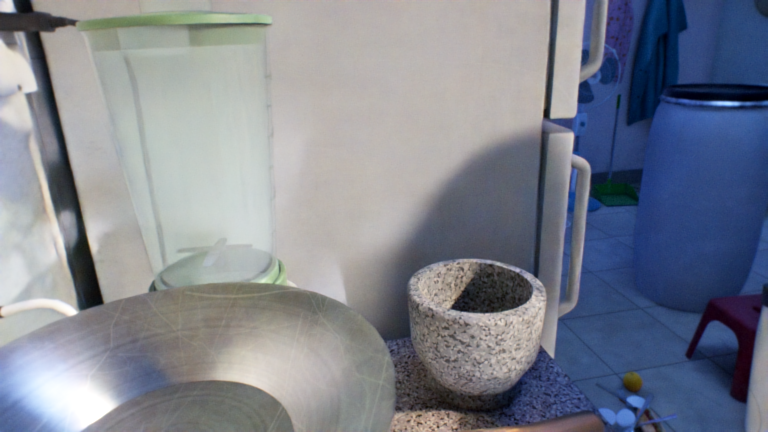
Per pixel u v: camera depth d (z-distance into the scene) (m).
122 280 0.625
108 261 0.615
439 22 0.601
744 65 3.743
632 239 3.119
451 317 0.477
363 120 0.620
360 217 0.660
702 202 2.100
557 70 0.648
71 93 0.548
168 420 0.258
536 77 0.646
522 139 0.669
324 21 0.576
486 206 0.691
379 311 0.711
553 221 0.719
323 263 0.671
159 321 0.301
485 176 0.676
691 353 1.962
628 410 1.695
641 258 2.394
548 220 0.717
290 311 0.298
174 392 0.279
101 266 0.615
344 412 0.226
